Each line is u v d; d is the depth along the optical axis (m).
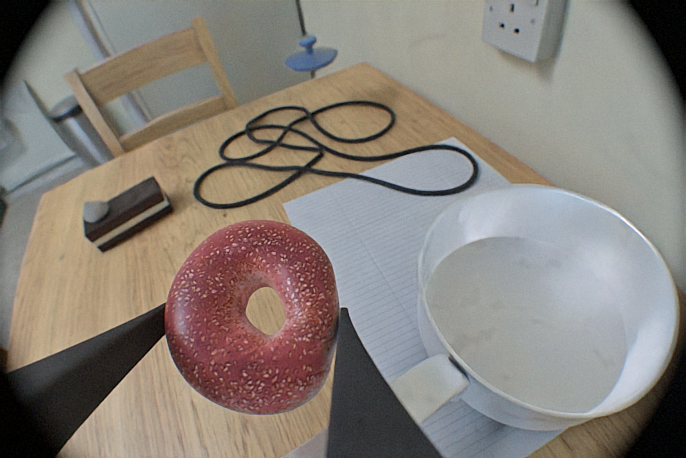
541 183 0.392
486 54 0.421
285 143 0.517
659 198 0.285
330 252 0.372
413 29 0.538
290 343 0.137
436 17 0.474
